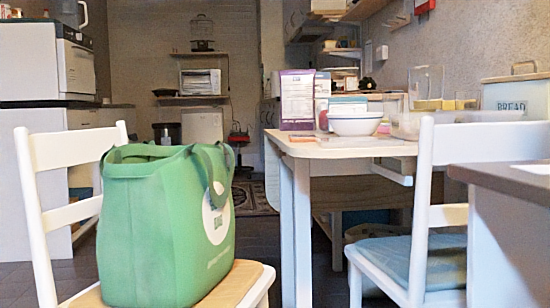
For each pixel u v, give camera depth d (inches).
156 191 30.69
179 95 206.44
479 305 26.97
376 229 82.13
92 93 118.41
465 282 36.26
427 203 32.52
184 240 31.40
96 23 192.68
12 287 85.65
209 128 198.03
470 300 27.13
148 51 213.35
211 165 33.27
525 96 39.59
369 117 41.16
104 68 202.75
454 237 47.96
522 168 23.76
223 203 36.14
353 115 41.00
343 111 49.48
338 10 117.59
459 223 33.43
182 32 214.01
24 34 98.07
